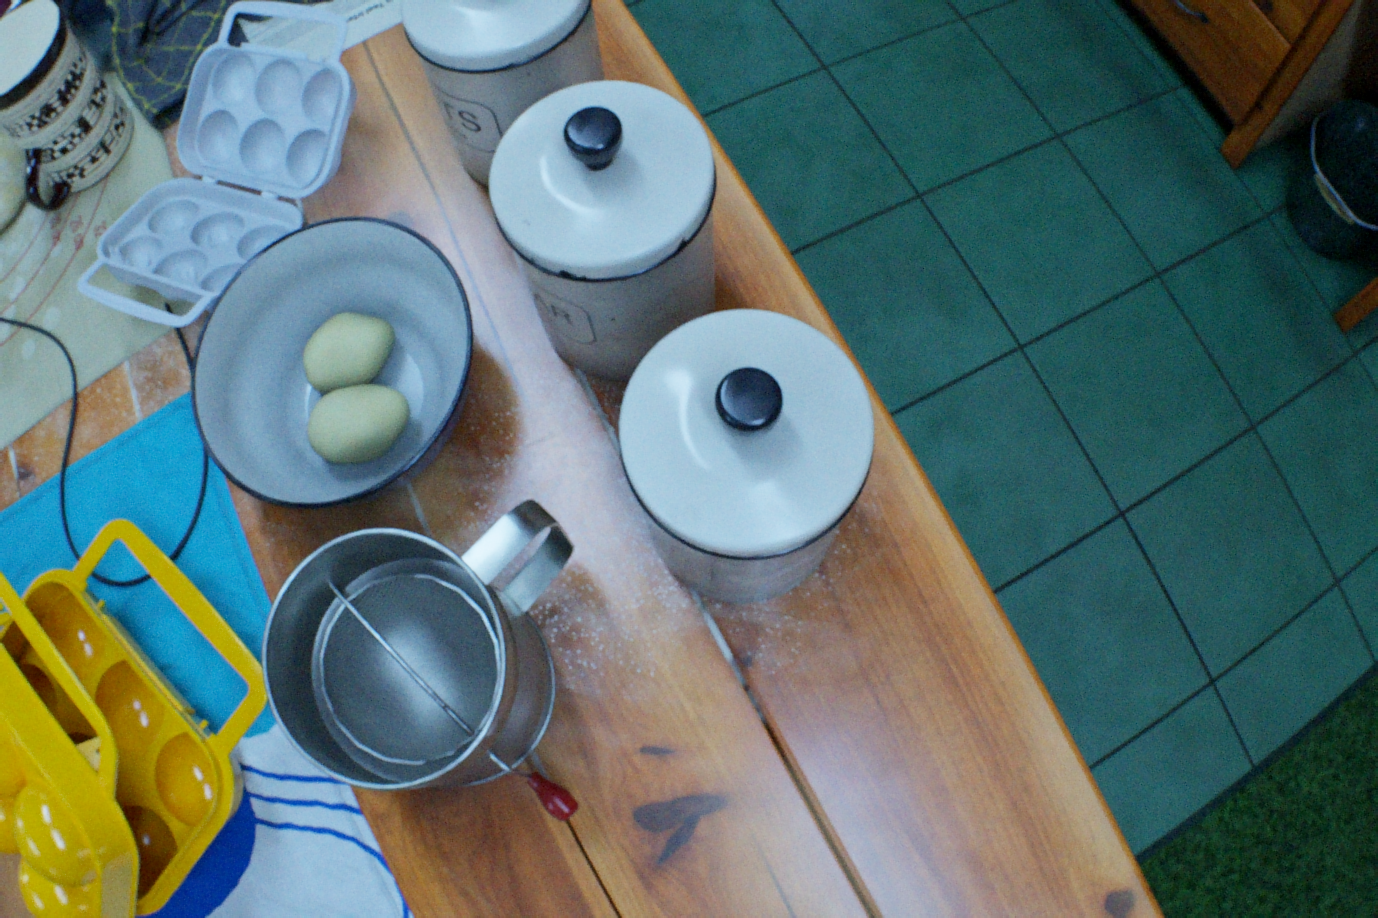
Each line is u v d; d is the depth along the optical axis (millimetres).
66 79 605
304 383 642
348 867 554
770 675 589
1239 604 1480
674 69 1783
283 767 572
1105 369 1600
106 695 562
